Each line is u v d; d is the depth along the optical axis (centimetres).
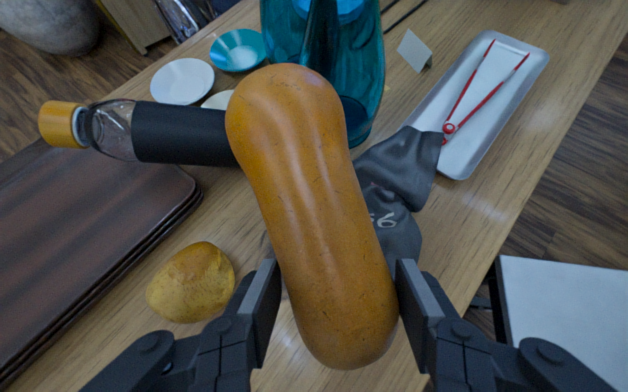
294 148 10.3
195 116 29.6
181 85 44.1
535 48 42.5
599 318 34.9
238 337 7.6
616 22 45.9
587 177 130.4
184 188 34.0
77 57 181.2
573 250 116.9
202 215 35.0
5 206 34.1
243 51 46.8
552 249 117.4
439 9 49.7
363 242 10.4
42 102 165.8
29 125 158.8
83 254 31.1
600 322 34.7
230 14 51.9
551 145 37.0
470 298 29.6
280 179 10.4
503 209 33.6
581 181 129.7
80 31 165.2
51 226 32.7
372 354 9.7
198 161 31.0
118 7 152.9
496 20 47.7
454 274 30.7
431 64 43.2
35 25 151.4
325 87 11.5
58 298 29.3
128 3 154.3
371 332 9.5
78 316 29.1
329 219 10.0
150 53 180.4
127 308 30.8
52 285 29.8
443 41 46.3
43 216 33.3
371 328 9.5
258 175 11.0
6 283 30.2
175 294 25.7
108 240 31.7
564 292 36.2
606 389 6.0
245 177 37.1
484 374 6.4
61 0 152.7
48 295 29.4
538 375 6.5
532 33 46.0
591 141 138.3
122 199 33.8
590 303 35.6
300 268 10.0
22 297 29.5
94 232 32.1
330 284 9.7
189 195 31.5
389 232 28.7
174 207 33.0
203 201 35.9
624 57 159.8
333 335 9.5
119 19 156.5
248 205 35.3
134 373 6.7
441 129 36.1
